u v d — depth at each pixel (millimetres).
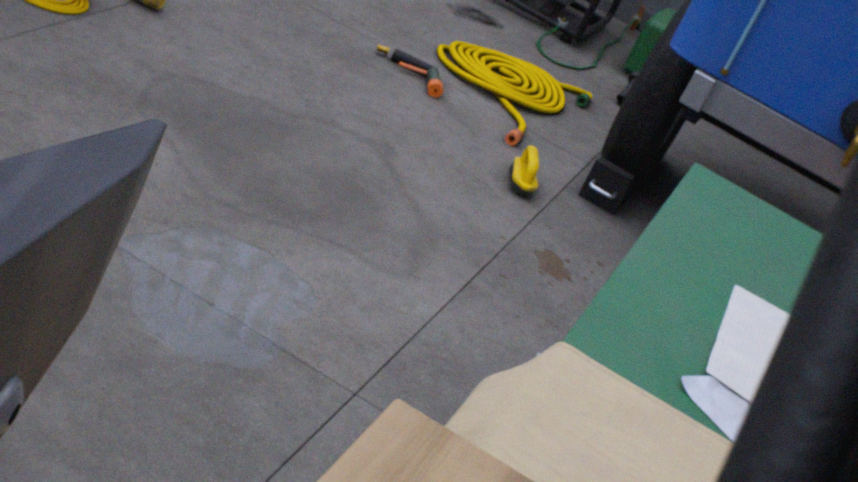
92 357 2183
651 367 1446
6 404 129
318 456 2211
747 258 1817
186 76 3198
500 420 1240
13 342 125
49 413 2029
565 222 3392
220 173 2871
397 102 3593
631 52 4617
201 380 2251
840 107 3109
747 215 1955
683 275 1683
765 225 1951
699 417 1398
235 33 3534
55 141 2701
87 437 2020
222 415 2197
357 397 2395
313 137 3204
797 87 3128
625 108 3514
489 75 3954
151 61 3188
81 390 2104
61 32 3120
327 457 2219
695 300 1635
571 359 1383
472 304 2847
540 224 3321
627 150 3557
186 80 3180
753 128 3190
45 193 125
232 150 2981
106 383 2143
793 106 3142
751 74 3154
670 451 1316
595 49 4728
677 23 3493
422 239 2999
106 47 3151
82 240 132
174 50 3292
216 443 2133
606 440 1285
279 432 2222
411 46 3993
